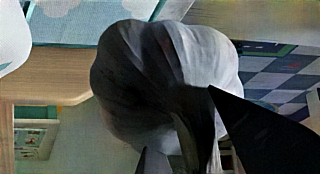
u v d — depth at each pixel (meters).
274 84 3.202
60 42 0.349
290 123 0.099
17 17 0.224
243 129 0.113
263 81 3.120
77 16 0.315
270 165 0.096
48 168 2.510
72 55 0.367
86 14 0.314
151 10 0.321
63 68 0.360
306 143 0.090
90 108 2.731
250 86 3.192
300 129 0.094
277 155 0.096
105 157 2.646
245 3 0.600
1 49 0.216
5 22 0.212
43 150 2.271
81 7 0.305
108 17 0.322
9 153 1.132
